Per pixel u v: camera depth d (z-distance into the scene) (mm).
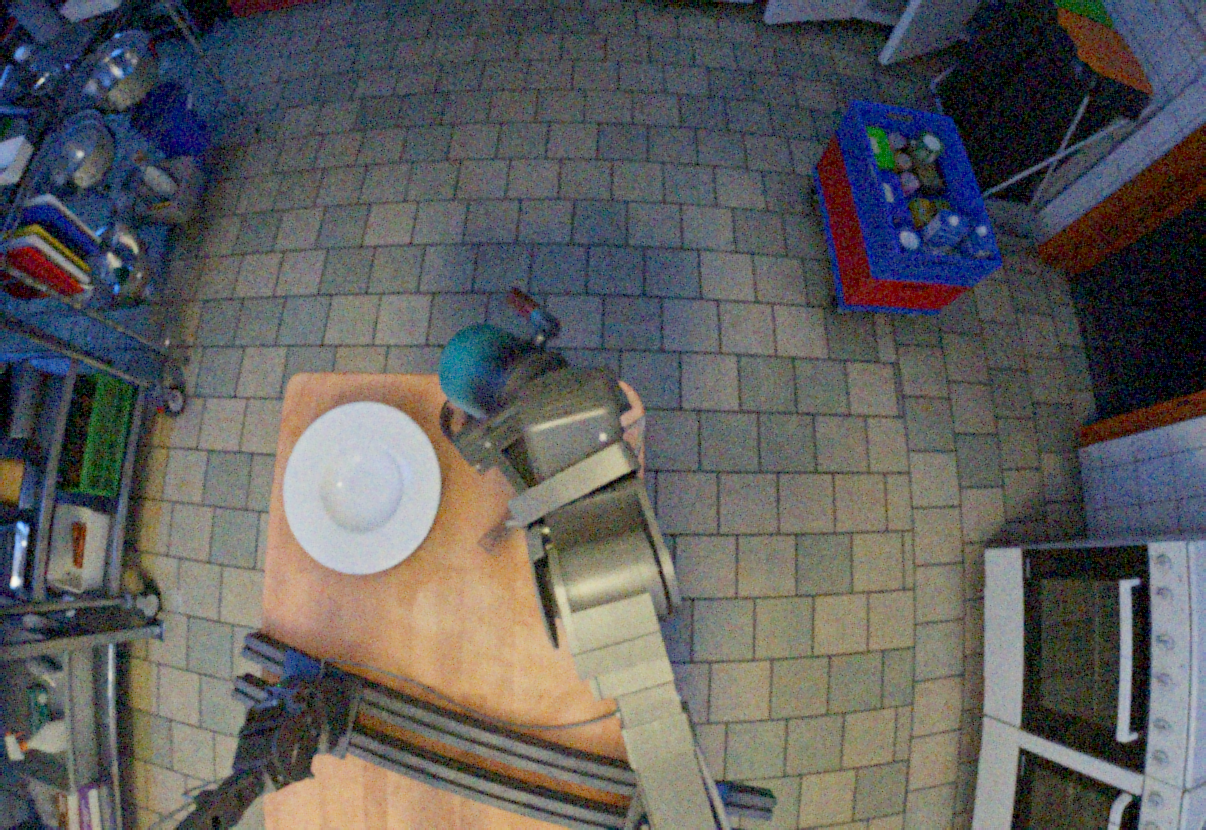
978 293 1882
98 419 1323
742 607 1593
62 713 1209
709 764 1470
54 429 1134
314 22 2211
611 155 1982
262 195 1934
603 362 1775
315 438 783
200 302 1814
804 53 2176
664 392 1754
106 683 1254
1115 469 1531
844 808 1426
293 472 768
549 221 1902
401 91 2067
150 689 1457
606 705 742
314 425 785
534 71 2096
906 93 2143
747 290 1850
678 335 1803
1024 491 1690
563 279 1845
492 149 1983
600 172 1961
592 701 743
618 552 280
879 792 1437
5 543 996
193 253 1724
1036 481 1699
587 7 2217
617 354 1782
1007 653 1397
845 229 1643
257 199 1929
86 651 1241
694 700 1521
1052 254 1872
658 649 255
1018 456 1722
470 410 494
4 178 917
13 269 958
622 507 311
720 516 1661
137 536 1589
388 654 752
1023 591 1369
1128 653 904
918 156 1538
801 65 2153
